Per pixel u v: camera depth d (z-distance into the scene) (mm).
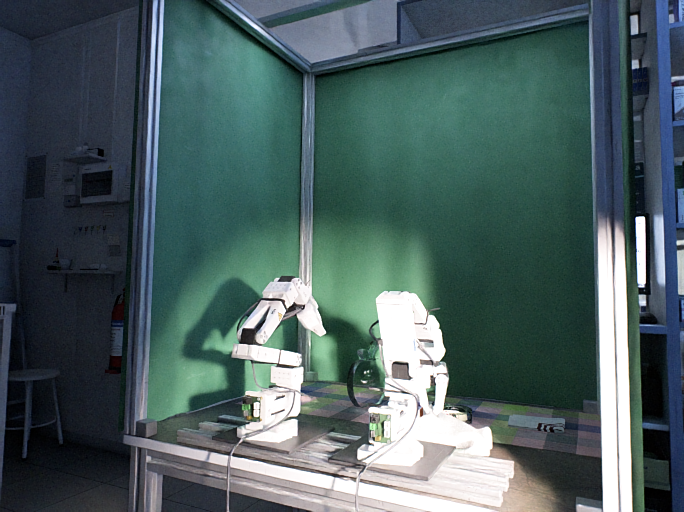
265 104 1426
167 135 1089
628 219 633
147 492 946
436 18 2006
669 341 1464
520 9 1933
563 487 732
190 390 1141
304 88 1595
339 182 1564
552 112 1288
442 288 1386
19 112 3547
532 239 1290
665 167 1500
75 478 2570
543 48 1310
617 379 603
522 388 1278
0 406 1977
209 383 1199
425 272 1415
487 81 1379
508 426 1050
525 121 1320
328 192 1582
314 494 792
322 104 1611
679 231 1552
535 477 769
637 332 598
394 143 1487
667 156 1500
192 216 1162
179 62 1128
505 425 1057
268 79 1442
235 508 2251
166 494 2390
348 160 1549
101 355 3090
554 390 1242
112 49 3224
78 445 3093
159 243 1063
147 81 1003
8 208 3467
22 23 3379
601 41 634
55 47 3511
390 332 815
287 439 855
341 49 3683
